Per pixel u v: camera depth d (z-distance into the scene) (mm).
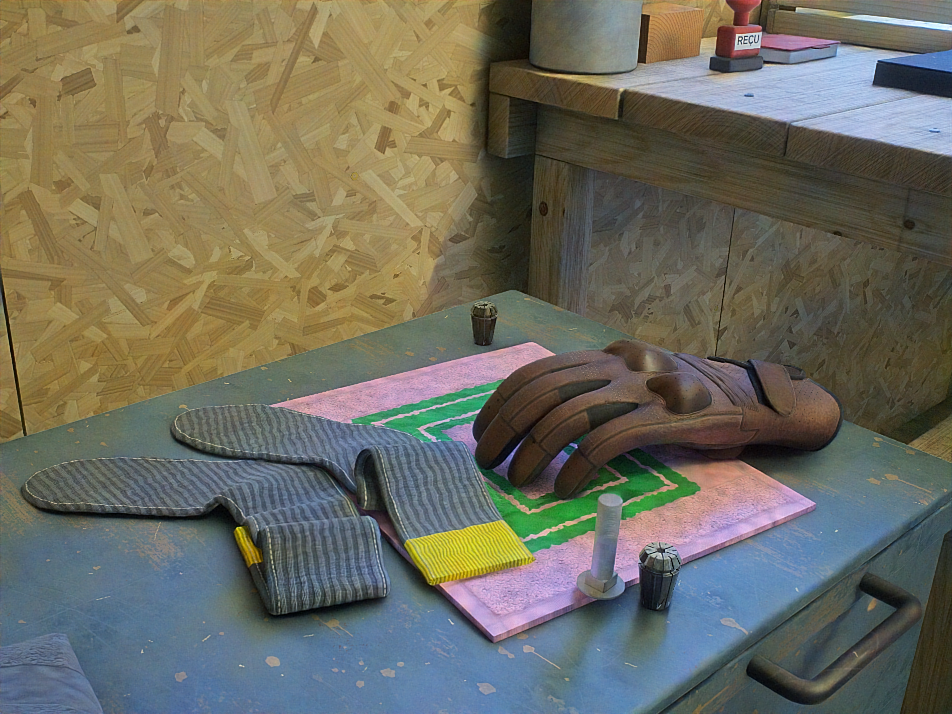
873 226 814
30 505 614
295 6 863
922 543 659
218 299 903
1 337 787
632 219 1252
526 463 626
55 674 449
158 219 842
